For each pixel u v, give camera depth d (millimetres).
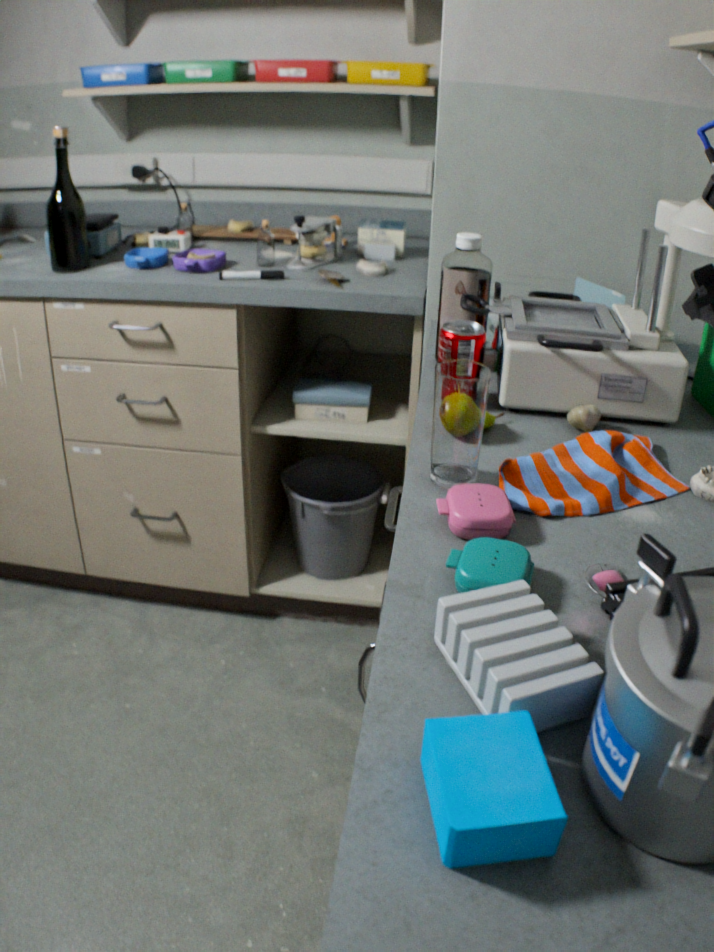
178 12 1815
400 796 532
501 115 1319
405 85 1667
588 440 1029
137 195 2062
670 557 534
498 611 648
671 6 1183
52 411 1748
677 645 472
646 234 1130
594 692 590
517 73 1280
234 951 1177
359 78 1671
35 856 1308
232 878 1315
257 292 1545
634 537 846
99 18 1837
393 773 551
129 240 1928
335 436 1739
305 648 1911
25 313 1639
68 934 1168
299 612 2000
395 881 467
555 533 850
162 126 1965
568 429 1090
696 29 1195
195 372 1658
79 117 1972
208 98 1918
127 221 2080
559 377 1090
